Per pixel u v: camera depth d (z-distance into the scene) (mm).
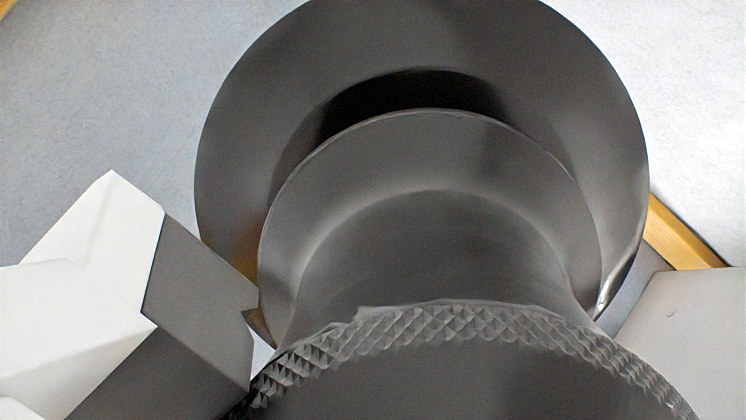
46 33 1007
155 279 85
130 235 86
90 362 75
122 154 1025
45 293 73
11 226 985
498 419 77
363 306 92
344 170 132
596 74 157
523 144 134
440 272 99
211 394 84
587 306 139
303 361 84
